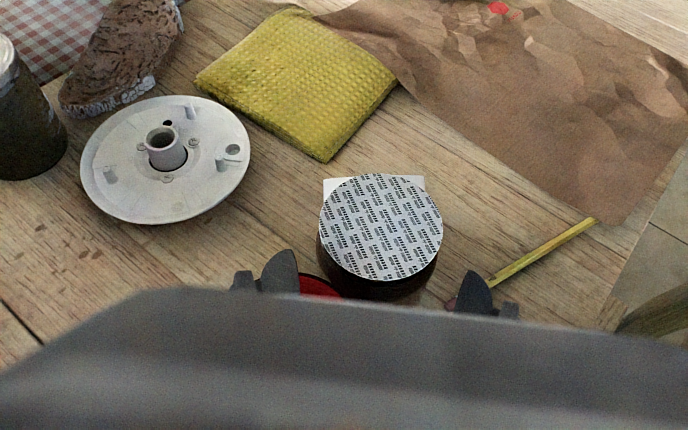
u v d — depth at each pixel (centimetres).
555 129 43.9
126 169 36.3
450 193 39.5
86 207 36.6
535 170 41.2
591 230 38.6
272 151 40.6
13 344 31.0
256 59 44.4
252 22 48.9
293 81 43.3
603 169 41.8
